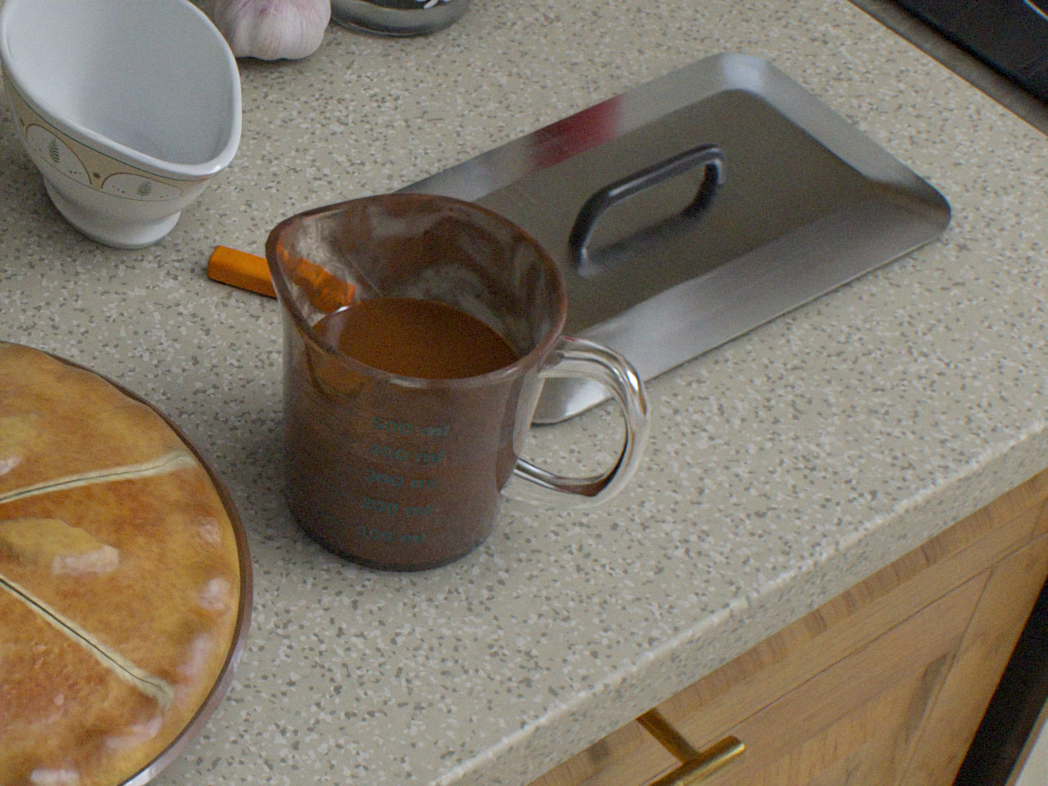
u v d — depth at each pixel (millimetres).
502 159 1140
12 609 879
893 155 1160
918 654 1244
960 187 1144
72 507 914
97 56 1140
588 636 957
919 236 1110
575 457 1023
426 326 981
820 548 990
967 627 1263
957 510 1041
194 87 1111
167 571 902
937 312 1086
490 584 975
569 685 940
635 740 1101
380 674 943
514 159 1138
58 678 864
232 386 1050
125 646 877
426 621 961
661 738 1062
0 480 919
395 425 907
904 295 1093
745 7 1239
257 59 1205
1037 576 1276
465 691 938
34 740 849
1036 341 1074
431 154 1157
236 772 911
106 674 869
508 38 1219
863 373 1059
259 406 1042
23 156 1153
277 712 930
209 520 919
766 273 1085
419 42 1216
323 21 1189
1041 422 1040
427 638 956
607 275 1079
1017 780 1383
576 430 1034
